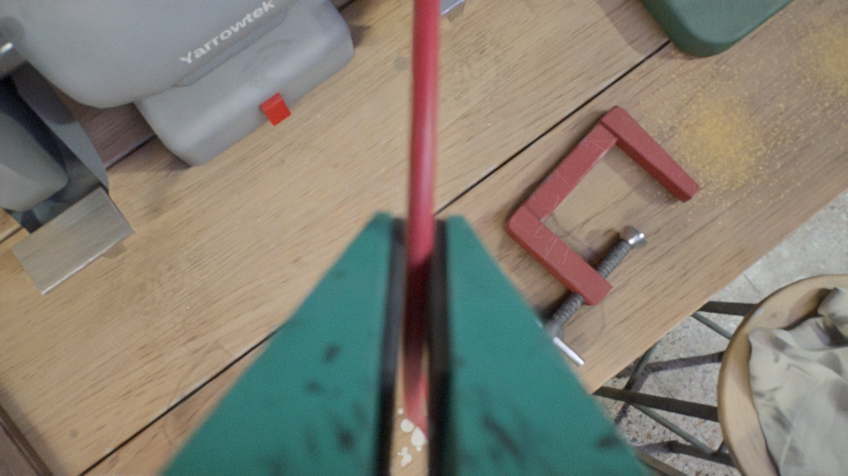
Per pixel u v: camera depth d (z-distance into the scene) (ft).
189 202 1.503
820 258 4.551
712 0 1.506
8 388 1.438
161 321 1.466
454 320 0.239
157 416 1.447
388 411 0.236
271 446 0.186
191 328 1.466
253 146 1.525
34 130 1.261
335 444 0.188
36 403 1.436
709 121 1.561
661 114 1.563
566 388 0.212
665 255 1.518
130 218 1.495
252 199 1.508
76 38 0.992
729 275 1.516
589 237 1.518
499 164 1.543
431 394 0.237
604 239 1.519
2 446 1.369
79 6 0.965
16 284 1.468
